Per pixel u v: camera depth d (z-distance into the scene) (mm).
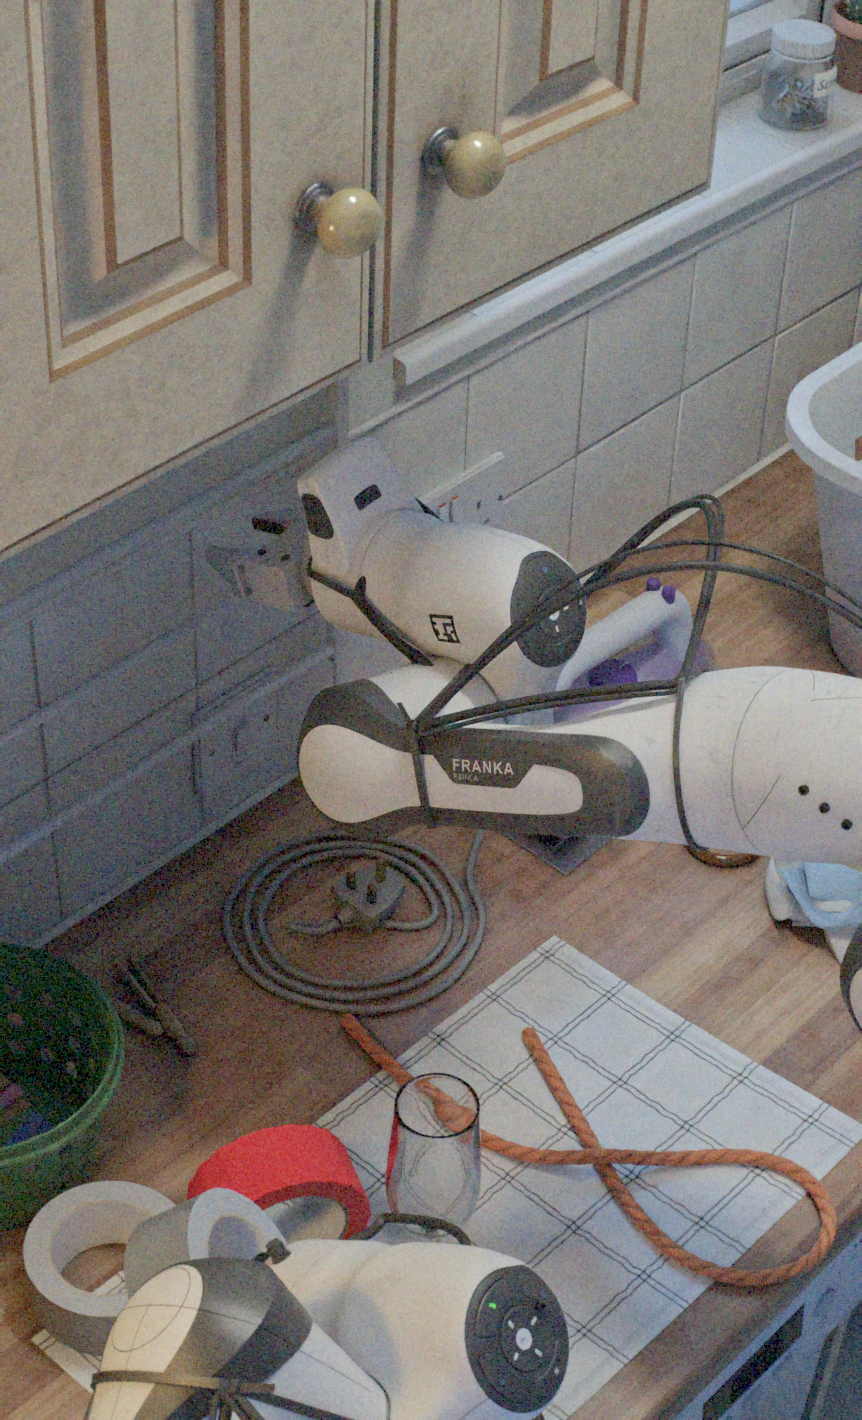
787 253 2138
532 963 1760
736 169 2021
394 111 1104
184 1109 1638
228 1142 1616
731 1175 1606
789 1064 1689
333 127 1076
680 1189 1595
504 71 1171
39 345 999
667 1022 1717
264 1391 937
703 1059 1690
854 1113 1653
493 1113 1643
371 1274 1070
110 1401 973
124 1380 970
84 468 1061
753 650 2066
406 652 1448
